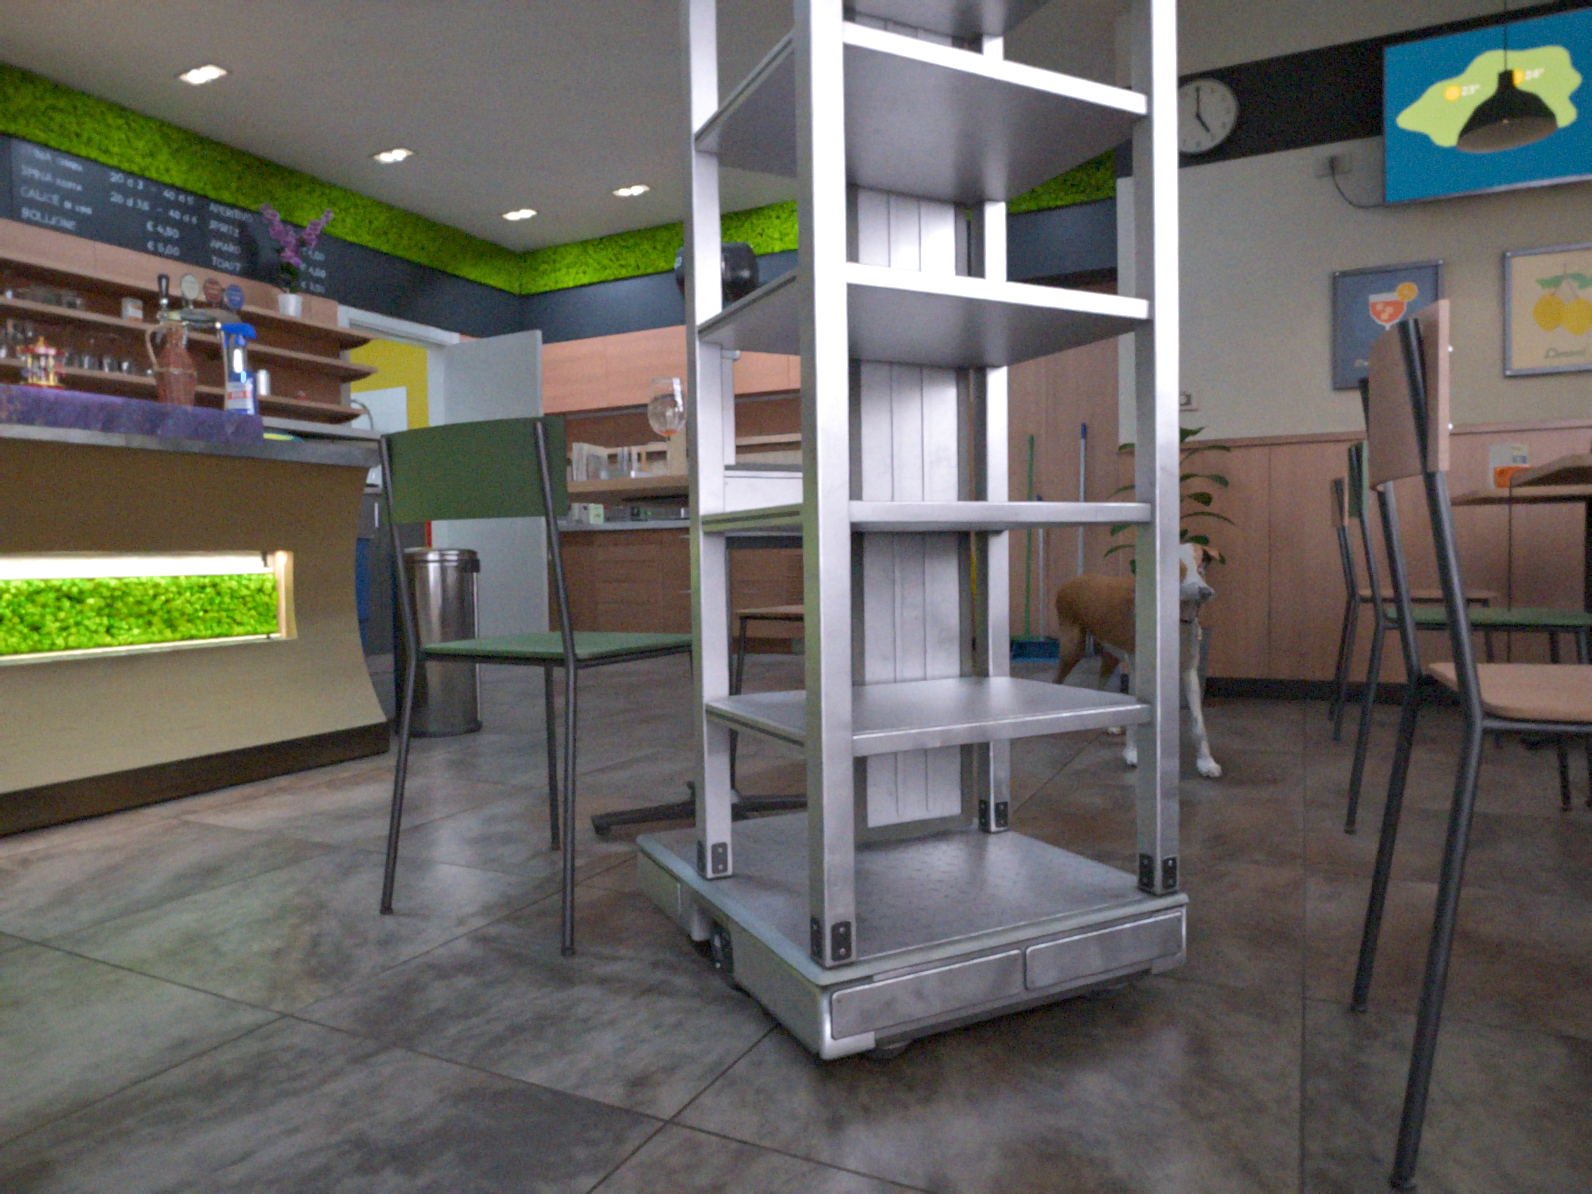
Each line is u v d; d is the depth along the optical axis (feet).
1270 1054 3.928
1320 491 12.934
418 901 5.900
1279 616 13.207
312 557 10.217
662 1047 4.086
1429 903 5.550
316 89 15.520
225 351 10.452
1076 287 19.549
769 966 4.026
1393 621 6.843
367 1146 3.408
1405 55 11.886
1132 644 9.008
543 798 8.428
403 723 5.730
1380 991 4.462
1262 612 13.295
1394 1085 3.673
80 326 15.142
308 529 10.125
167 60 14.485
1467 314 12.165
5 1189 3.172
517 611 21.458
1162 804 4.378
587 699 14.391
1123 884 4.556
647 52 14.622
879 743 3.785
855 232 5.068
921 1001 3.824
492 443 5.156
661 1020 4.328
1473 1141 3.309
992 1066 3.886
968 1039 4.109
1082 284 19.367
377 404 27.276
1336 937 5.098
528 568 21.262
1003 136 4.490
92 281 14.986
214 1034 4.240
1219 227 13.343
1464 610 3.020
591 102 16.200
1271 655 13.268
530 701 14.280
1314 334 12.906
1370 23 12.471
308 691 9.975
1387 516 4.073
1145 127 4.298
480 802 8.320
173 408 8.387
